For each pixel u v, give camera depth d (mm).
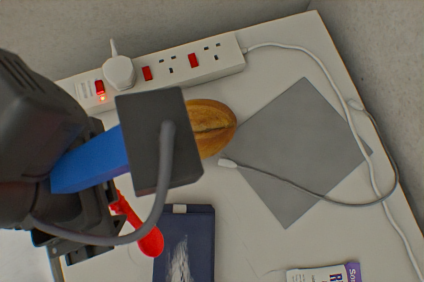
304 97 530
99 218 246
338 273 449
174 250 425
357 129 520
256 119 518
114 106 511
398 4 432
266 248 469
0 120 140
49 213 224
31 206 205
